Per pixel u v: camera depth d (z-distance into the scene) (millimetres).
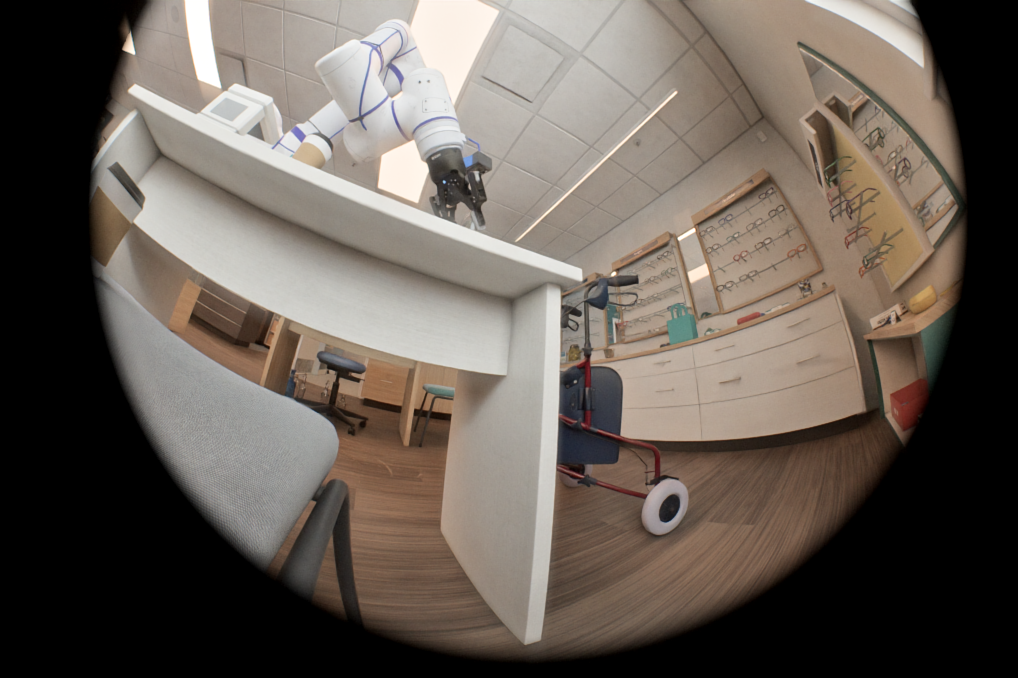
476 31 1474
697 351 1373
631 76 1658
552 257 3901
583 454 639
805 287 910
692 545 261
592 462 614
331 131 645
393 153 2398
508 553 213
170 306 269
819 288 992
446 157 452
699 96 1681
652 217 2672
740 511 325
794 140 1203
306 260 370
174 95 1237
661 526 365
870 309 625
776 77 816
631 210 2901
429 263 450
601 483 545
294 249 364
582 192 2721
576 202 2857
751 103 1607
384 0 1232
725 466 713
